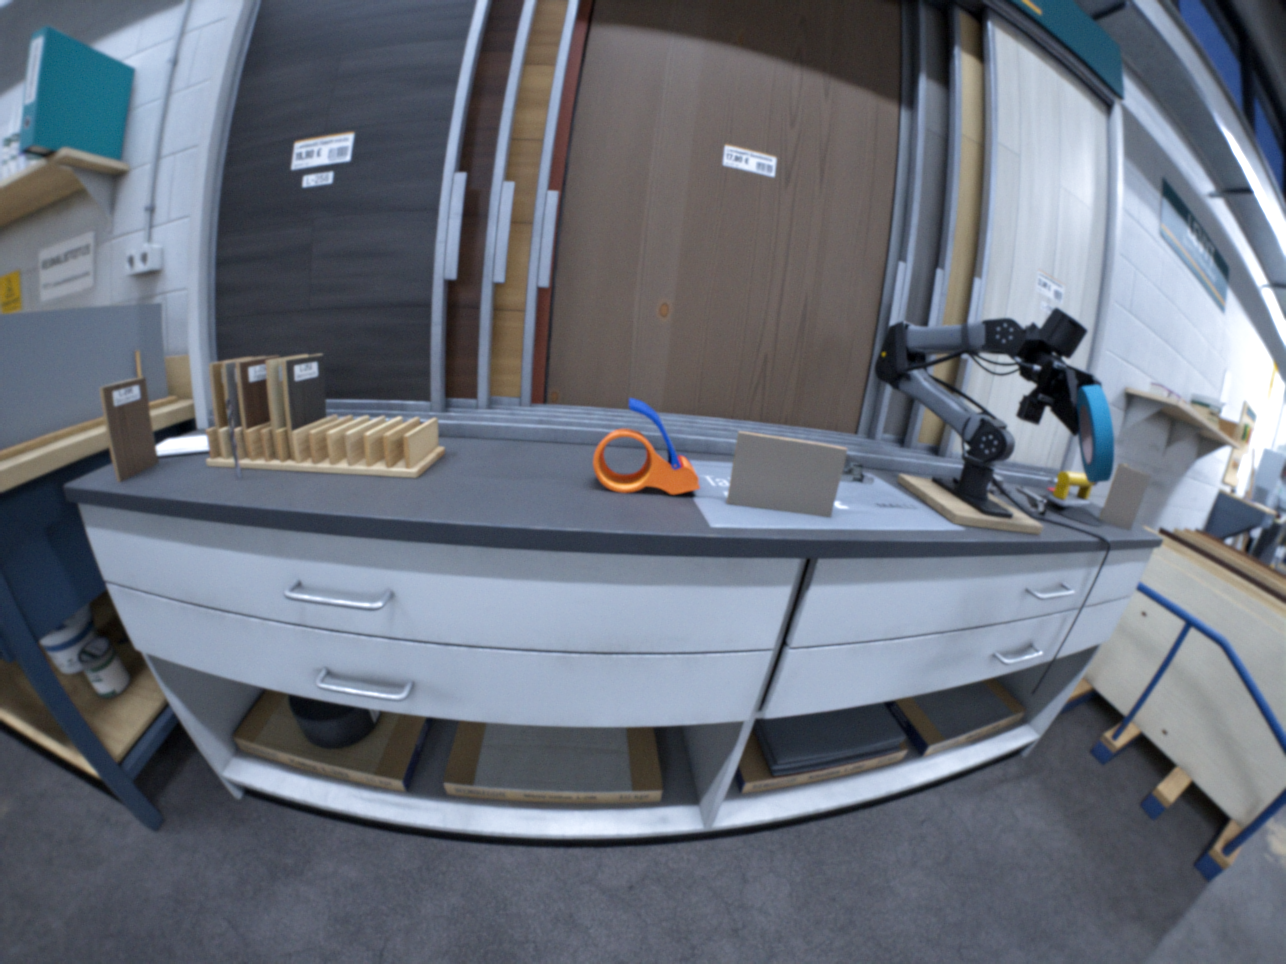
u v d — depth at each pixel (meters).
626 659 0.547
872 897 0.686
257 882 0.483
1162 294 1.059
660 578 0.508
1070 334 0.486
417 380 0.729
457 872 0.683
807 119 0.748
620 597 0.510
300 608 0.458
